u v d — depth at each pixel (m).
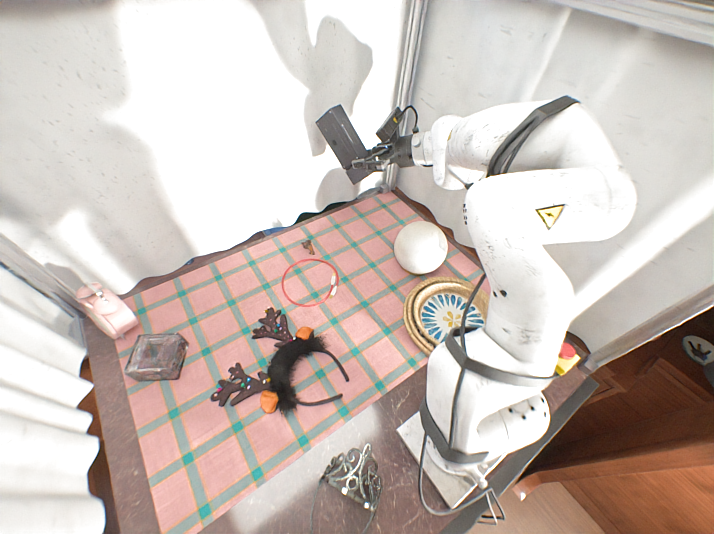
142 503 0.579
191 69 0.624
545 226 0.319
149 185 0.735
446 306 0.863
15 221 0.628
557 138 0.362
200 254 0.952
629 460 0.897
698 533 0.930
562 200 0.310
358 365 0.765
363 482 0.618
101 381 0.710
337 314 0.852
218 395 0.693
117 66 0.556
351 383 0.737
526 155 0.374
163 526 0.559
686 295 0.600
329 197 1.116
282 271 0.934
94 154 0.620
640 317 0.689
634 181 0.592
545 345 0.332
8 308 0.578
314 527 0.571
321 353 0.779
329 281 0.920
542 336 0.326
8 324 0.571
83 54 0.525
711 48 0.453
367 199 1.168
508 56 0.682
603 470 0.997
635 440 0.964
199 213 0.846
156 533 0.554
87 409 1.194
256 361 0.757
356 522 0.579
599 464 0.999
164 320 0.812
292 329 0.816
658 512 1.016
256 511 0.581
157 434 0.649
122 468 0.610
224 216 0.897
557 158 0.379
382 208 1.140
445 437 0.388
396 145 0.735
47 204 0.625
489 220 0.308
